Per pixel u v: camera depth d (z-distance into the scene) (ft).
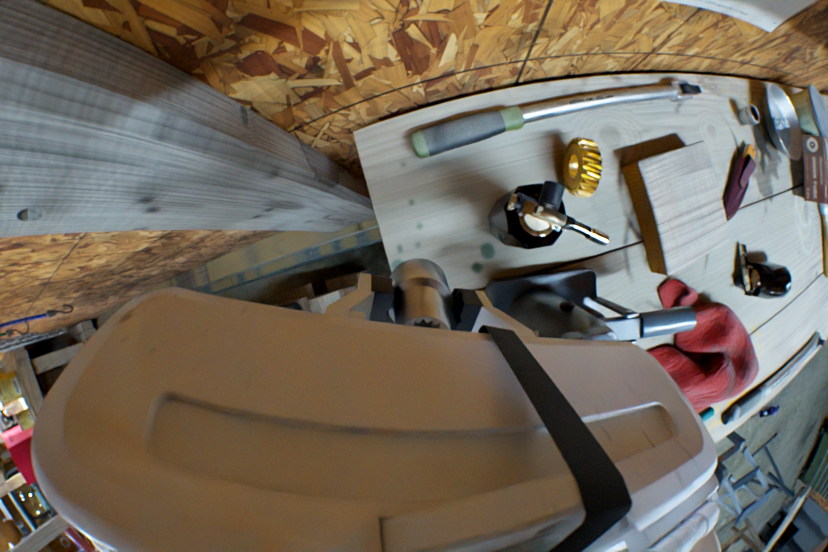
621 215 0.982
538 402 0.182
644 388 0.258
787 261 0.808
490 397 0.219
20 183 0.224
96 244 1.108
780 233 0.807
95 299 2.405
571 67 0.962
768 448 3.269
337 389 0.195
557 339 0.324
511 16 0.620
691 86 0.784
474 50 0.791
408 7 0.542
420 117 1.041
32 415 1.876
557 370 0.266
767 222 0.826
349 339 0.245
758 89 0.708
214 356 0.185
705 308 0.877
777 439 3.184
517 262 1.060
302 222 1.974
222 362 0.183
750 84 0.721
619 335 0.745
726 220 0.784
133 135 0.380
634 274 0.999
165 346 0.173
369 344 0.246
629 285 1.007
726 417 0.924
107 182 0.459
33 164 0.225
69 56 0.169
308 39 0.567
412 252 1.104
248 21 0.429
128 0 0.208
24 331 1.777
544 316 0.721
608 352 0.314
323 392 0.189
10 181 0.194
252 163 0.798
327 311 0.314
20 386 1.826
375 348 0.243
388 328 0.274
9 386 1.567
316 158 1.258
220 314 0.225
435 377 0.228
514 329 0.369
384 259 4.067
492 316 0.401
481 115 0.938
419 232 1.093
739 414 0.886
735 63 0.690
